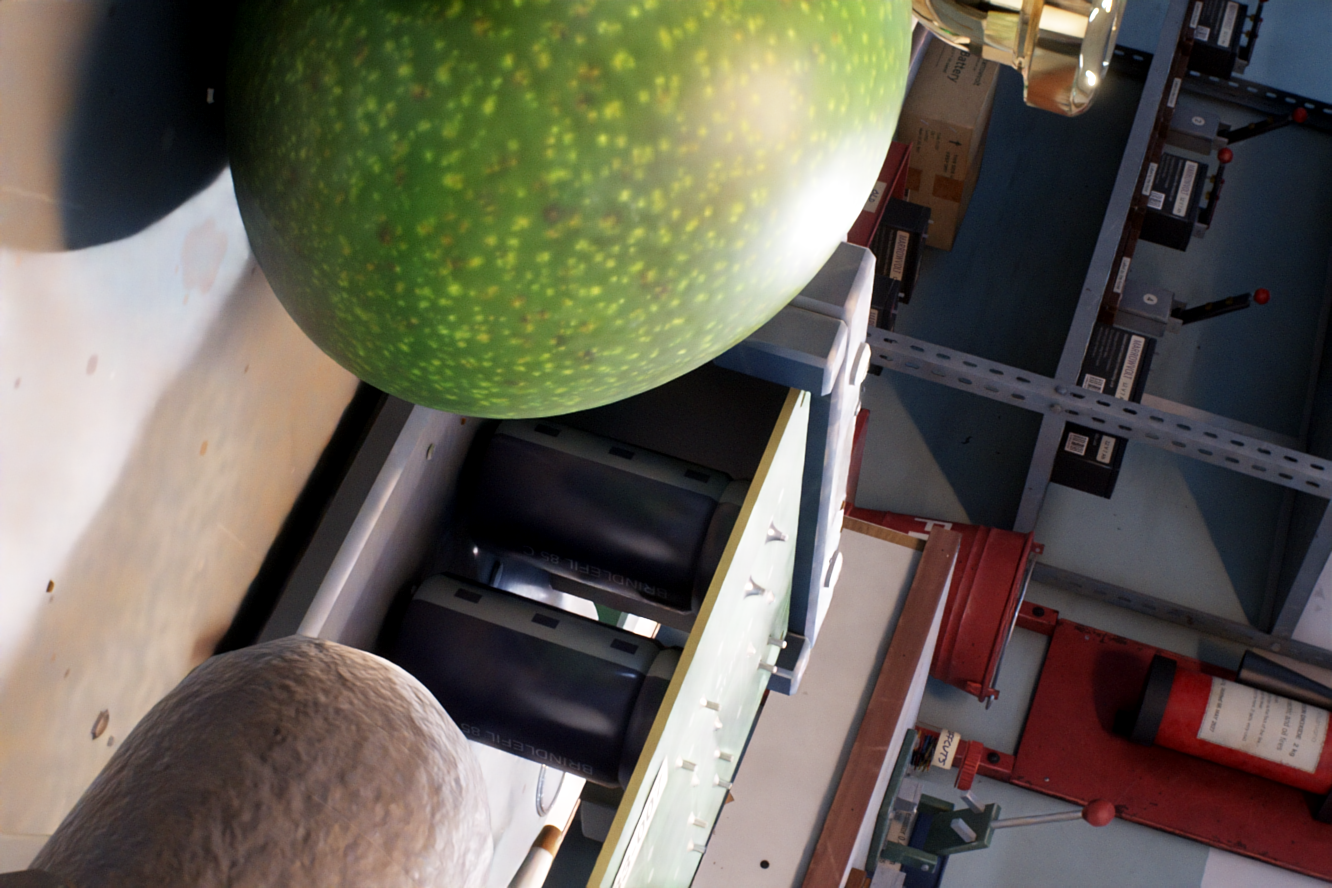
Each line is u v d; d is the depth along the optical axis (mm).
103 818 108
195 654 252
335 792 109
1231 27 3464
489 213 178
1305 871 2730
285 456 263
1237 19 3480
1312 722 2735
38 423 197
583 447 301
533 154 176
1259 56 3922
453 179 177
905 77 206
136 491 223
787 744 1982
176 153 208
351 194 180
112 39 189
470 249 180
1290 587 2884
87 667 223
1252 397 3322
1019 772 2823
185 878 104
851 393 316
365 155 178
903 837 2298
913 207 3139
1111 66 3851
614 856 256
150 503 227
